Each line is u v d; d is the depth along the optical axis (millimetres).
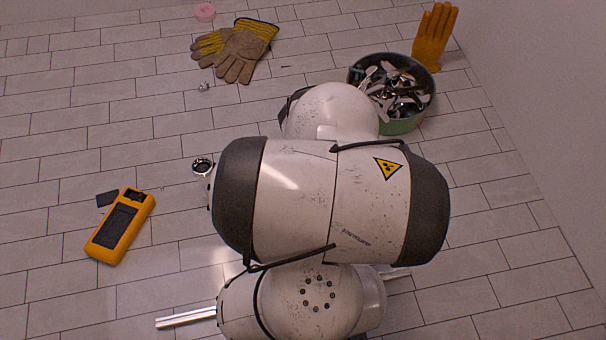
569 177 1112
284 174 381
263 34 1448
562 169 1131
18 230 1134
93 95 1363
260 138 410
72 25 1514
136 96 1365
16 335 1007
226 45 1436
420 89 1311
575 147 1075
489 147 1302
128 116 1326
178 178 1222
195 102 1359
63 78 1394
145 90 1378
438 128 1333
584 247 1104
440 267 1112
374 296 665
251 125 1321
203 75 1416
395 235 382
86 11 1526
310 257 402
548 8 1085
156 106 1347
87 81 1390
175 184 1213
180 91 1380
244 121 1327
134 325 1023
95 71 1412
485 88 1403
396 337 1024
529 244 1150
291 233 383
